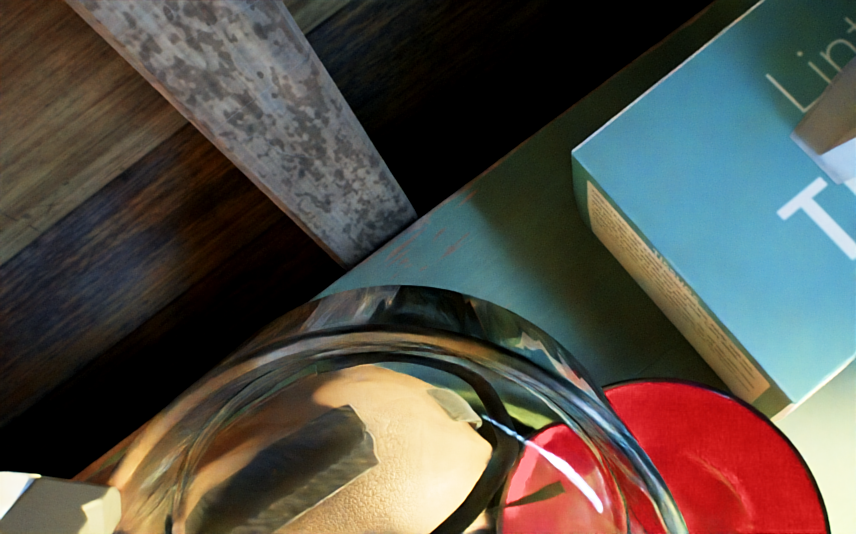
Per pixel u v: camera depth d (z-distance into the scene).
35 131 0.454
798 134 0.321
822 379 0.298
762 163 0.321
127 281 0.619
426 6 0.570
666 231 0.322
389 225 0.418
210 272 0.683
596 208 0.357
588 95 0.420
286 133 0.308
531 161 0.416
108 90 0.462
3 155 0.454
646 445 0.355
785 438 0.300
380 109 0.637
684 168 0.326
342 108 0.318
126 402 0.772
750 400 0.348
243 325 0.789
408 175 0.747
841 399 0.362
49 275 0.559
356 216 0.390
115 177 0.530
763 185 0.319
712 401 0.321
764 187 0.319
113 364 0.704
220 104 0.275
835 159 0.316
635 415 0.348
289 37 0.269
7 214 0.491
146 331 0.693
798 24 0.332
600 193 0.337
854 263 0.306
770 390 0.312
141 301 0.651
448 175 0.793
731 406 0.316
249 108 0.285
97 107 0.467
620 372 0.383
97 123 0.477
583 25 0.718
